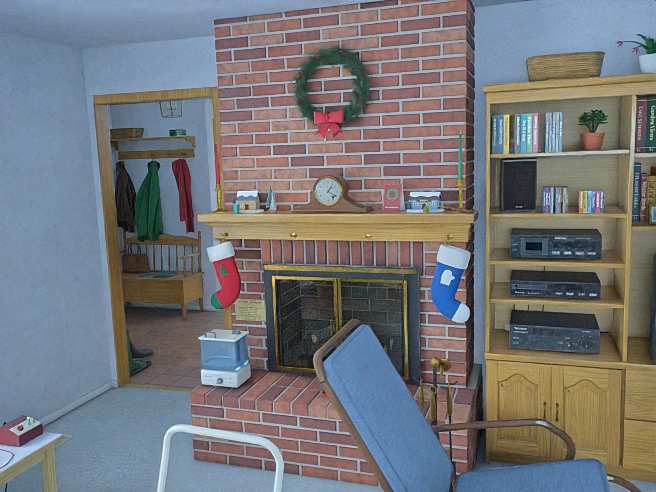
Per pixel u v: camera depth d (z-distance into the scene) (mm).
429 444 2343
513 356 3168
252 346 3733
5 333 3716
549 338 3189
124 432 3862
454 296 3117
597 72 2990
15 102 3763
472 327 3600
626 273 2964
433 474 2242
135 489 3194
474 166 3562
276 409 3243
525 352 3206
